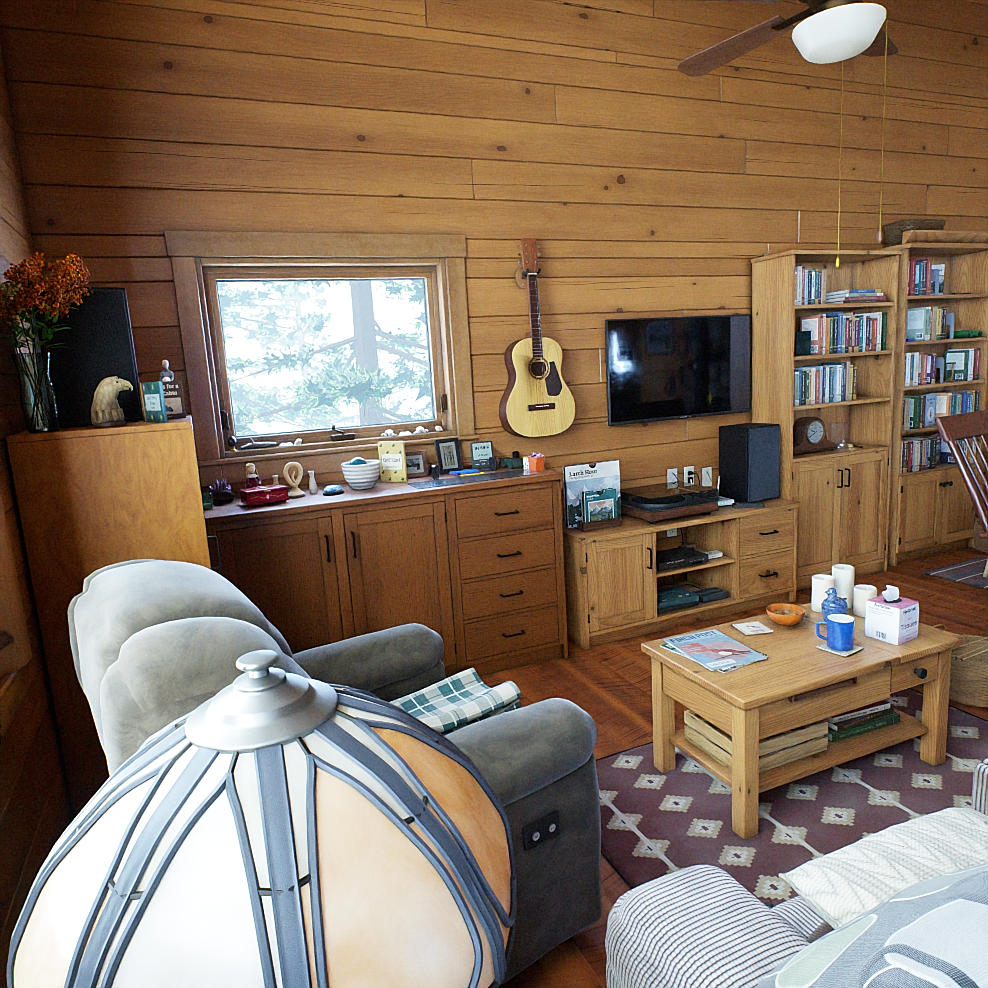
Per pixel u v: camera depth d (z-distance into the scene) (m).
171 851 0.579
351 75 3.181
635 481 4.070
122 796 0.648
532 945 1.621
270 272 3.229
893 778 2.352
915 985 0.539
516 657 3.403
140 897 0.565
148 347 3.016
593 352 3.851
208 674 1.167
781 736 2.216
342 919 0.567
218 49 2.969
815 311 4.371
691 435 4.179
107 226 2.900
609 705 2.982
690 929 0.974
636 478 4.071
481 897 0.644
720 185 4.018
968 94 4.669
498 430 3.696
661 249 3.927
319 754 0.655
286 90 3.087
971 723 2.656
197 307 3.051
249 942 0.544
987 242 4.510
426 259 3.428
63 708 2.129
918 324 4.465
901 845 1.052
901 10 4.352
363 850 0.605
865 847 1.068
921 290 4.371
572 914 1.686
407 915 0.594
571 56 3.569
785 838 2.094
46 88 2.758
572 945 1.766
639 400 3.904
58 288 1.999
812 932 1.088
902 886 0.969
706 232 4.026
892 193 4.529
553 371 3.598
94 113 2.829
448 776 0.729
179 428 2.147
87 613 1.390
